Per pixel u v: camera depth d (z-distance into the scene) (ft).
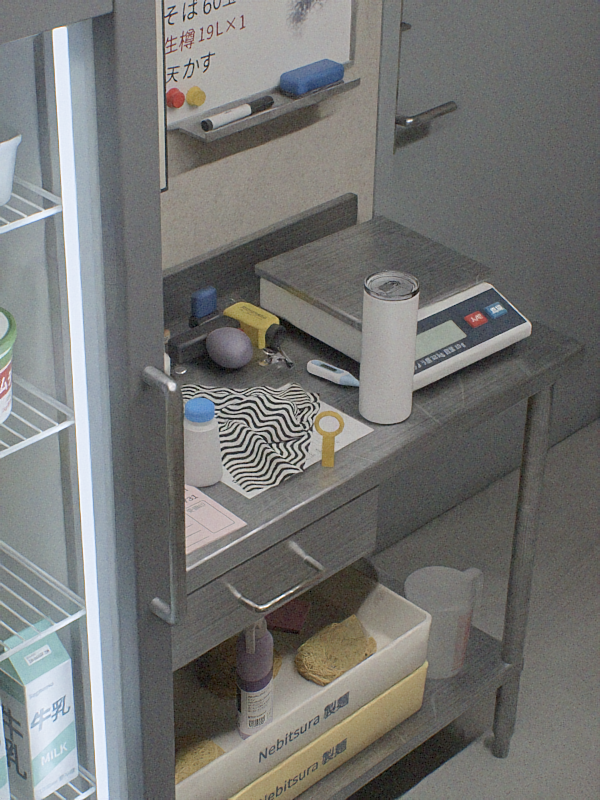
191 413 7.168
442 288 8.274
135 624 6.222
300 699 8.709
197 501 7.217
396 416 7.746
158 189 5.395
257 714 8.325
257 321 8.282
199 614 7.035
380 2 8.854
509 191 10.850
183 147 8.244
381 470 7.557
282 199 8.918
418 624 8.787
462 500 11.960
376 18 8.882
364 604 9.179
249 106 8.207
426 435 7.710
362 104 9.077
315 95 8.418
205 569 6.919
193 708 8.637
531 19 10.286
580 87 10.958
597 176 11.535
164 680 6.457
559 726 10.104
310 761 8.515
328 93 8.482
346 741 8.690
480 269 8.448
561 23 10.526
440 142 10.123
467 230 10.687
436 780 9.708
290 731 8.269
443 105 9.709
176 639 6.990
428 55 9.716
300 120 8.773
